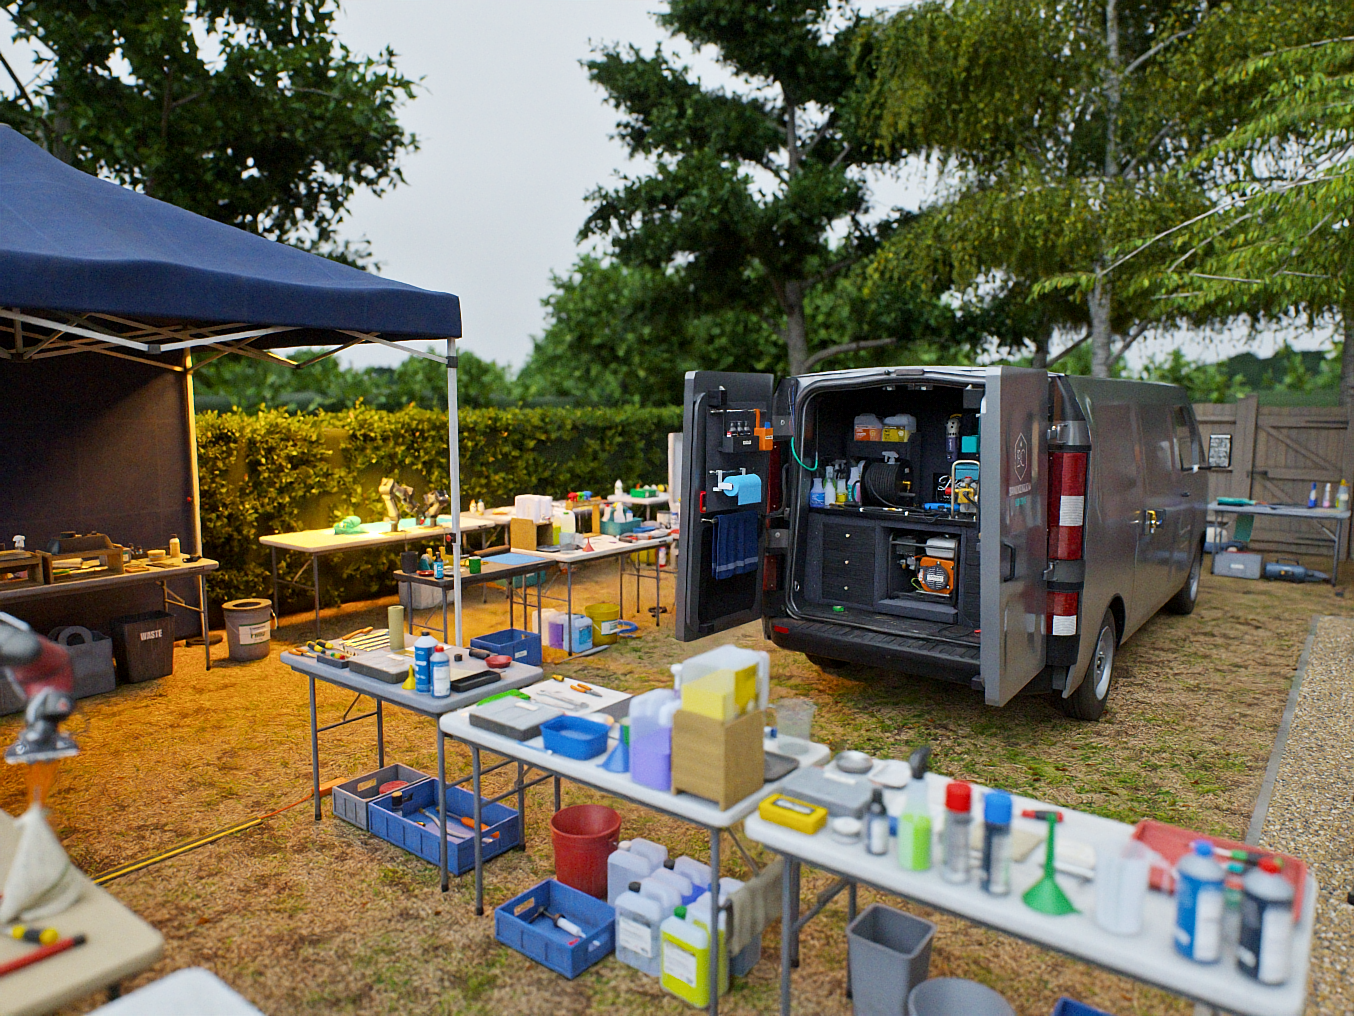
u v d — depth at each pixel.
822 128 17.471
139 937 1.868
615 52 17.004
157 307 3.624
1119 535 5.155
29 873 1.925
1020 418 4.037
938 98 13.584
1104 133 12.859
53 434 5.987
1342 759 4.732
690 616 4.869
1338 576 9.557
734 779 2.466
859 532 5.532
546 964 2.949
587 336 39.764
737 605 5.207
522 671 3.622
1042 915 1.961
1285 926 1.707
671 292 19.327
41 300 3.293
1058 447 4.480
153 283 3.598
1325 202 7.186
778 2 16.562
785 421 5.483
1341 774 4.536
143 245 4.016
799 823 2.325
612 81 17.351
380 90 13.590
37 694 2.035
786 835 2.314
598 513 7.311
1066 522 4.460
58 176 4.226
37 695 2.031
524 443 9.639
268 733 4.990
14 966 1.749
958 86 13.047
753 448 4.891
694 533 4.807
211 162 15.024
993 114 12.943
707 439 4.759
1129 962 1.826
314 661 3.747
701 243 17.733
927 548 5.372
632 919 2.942
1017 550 4.034
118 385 6.273
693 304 19.356
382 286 4.508
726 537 4.863
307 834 3.863
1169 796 4.217
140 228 4.215
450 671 3.587
